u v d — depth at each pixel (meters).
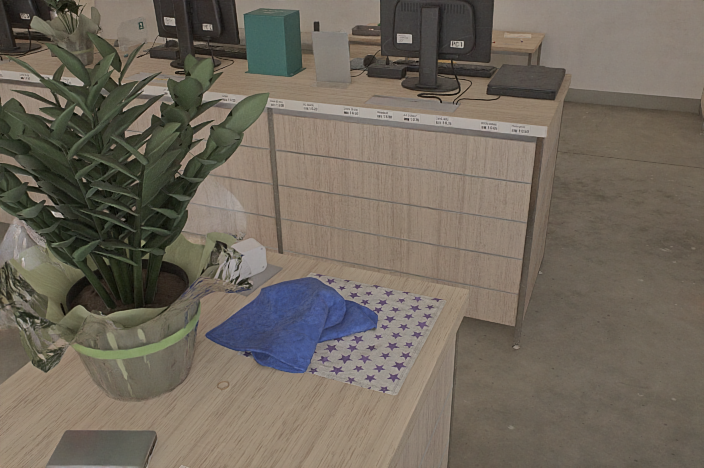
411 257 2.736
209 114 2.800
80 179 0.912
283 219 2.895
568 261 3.341
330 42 2.697
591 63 5.446
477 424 2.370
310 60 3.154
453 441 2.302
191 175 0.966
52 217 0.975
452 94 2.611
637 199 3.949
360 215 2.740
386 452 0.999
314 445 1.014
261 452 1.004
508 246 2.551
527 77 2.667
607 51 5.362
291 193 2.820
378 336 1.247
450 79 2.770
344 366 1.174
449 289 1.385
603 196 3.994
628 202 3.916
